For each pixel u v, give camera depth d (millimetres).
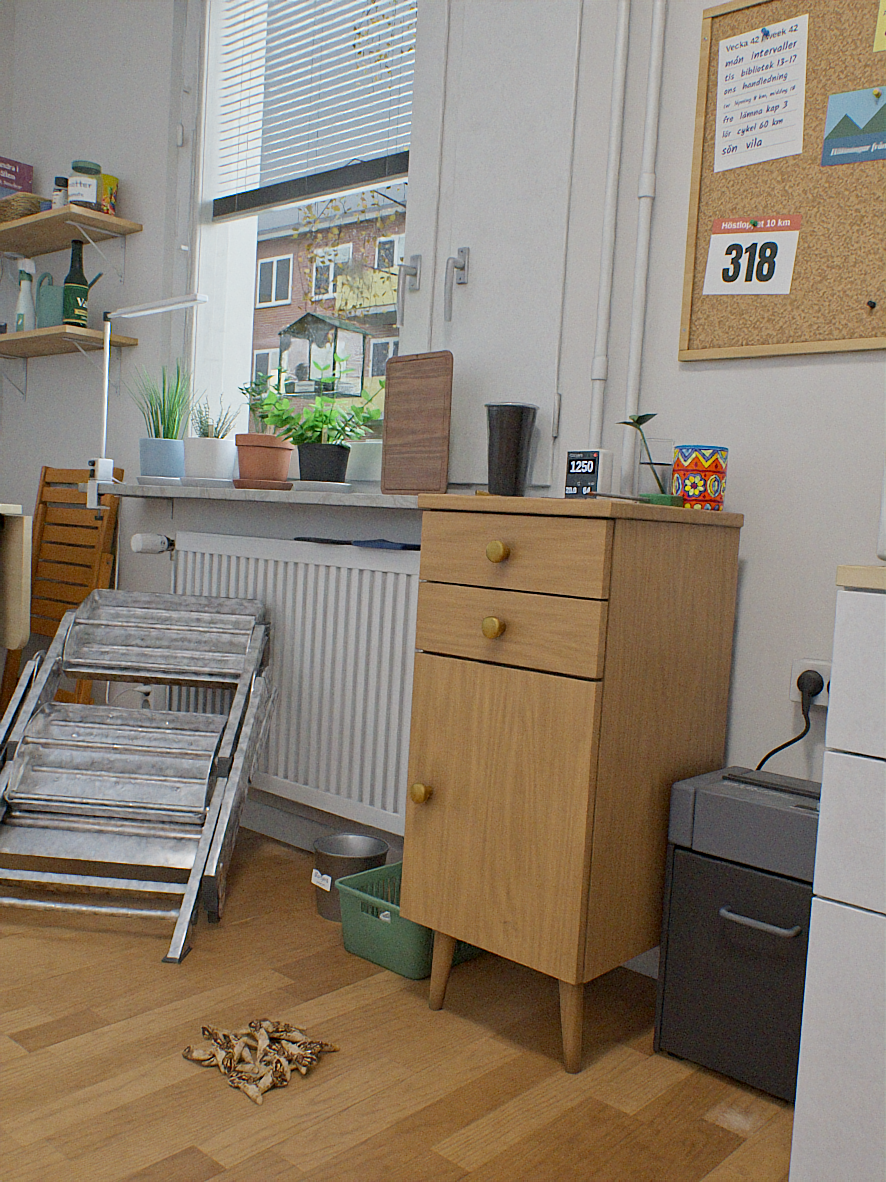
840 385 1634
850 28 1607
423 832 1619
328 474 2216
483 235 2114
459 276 2144
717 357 1748
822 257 1638
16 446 3327
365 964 1836
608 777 1454
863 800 1081
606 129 1905
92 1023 1572
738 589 1747
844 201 1615
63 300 2778
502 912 1521
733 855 1488
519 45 2051
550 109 2005
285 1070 1451
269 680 2234
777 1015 1448
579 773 1432
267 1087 1411
